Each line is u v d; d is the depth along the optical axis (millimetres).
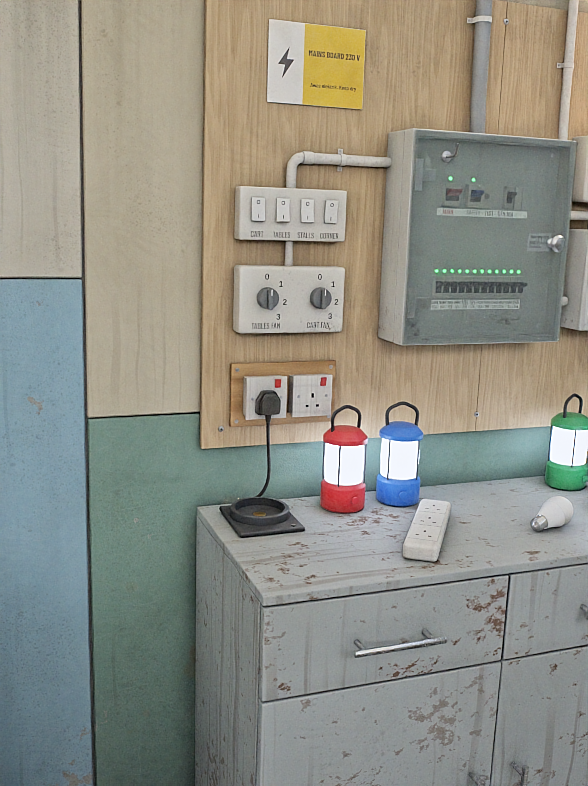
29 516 1656
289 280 1672
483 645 1521
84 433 1662
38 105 1511
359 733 1466
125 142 1576
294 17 1617
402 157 1676
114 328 1639
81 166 1569
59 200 1557
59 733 1770
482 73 1730
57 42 1501
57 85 1515
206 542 1683
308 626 1387
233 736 1554
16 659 1705
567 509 1673
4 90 1487
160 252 1639
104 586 1738
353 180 1725
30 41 1486
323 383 1741
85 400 1660
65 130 1536
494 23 1761
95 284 1610
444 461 1960
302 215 1656
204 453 1754
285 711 1405
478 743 1564
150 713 1833
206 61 1579
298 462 1832
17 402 1604
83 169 1567
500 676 1552
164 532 1759
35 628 1706
